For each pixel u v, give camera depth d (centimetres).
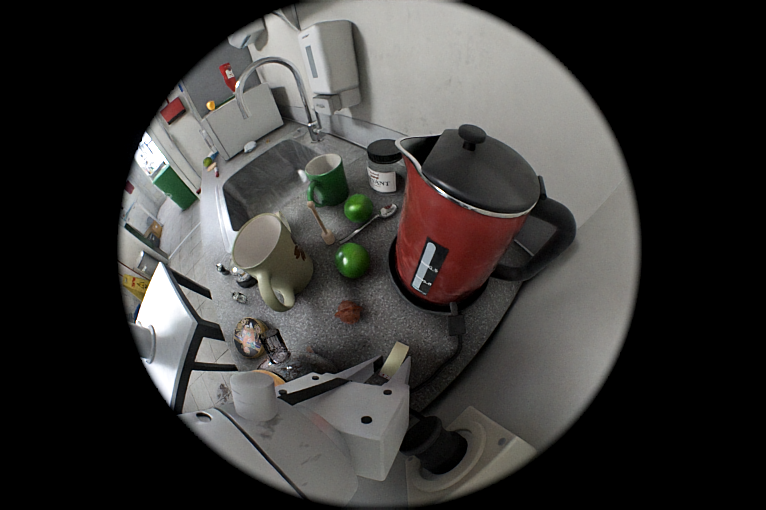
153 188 221.3
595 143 10.3
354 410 8.1
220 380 90.0
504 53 11.6
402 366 18.4
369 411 8.0
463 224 12.8
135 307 103.4
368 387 11.5
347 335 27.5
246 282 31.8
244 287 31.9
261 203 70.4
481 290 27.0
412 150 17.2
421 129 34.2
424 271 20.5
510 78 14.1
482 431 7.3
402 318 28.2
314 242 36.7
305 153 62.5
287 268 25.7
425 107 29.1
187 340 23.5
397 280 29.6
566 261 18.9
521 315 23.5
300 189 45.1
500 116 20.0
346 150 52.5
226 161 67.3
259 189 71.0
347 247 29.2
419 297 26.5
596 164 11.8
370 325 28.1
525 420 7.2
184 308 27.0
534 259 18.2
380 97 34.5
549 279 21.6
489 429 7.2
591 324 7.9
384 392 10.3
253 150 66.1
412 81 26.0
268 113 64.0
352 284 31.7
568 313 12.1
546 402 6.9
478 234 12.9
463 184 11.3
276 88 65.5
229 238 39.8
